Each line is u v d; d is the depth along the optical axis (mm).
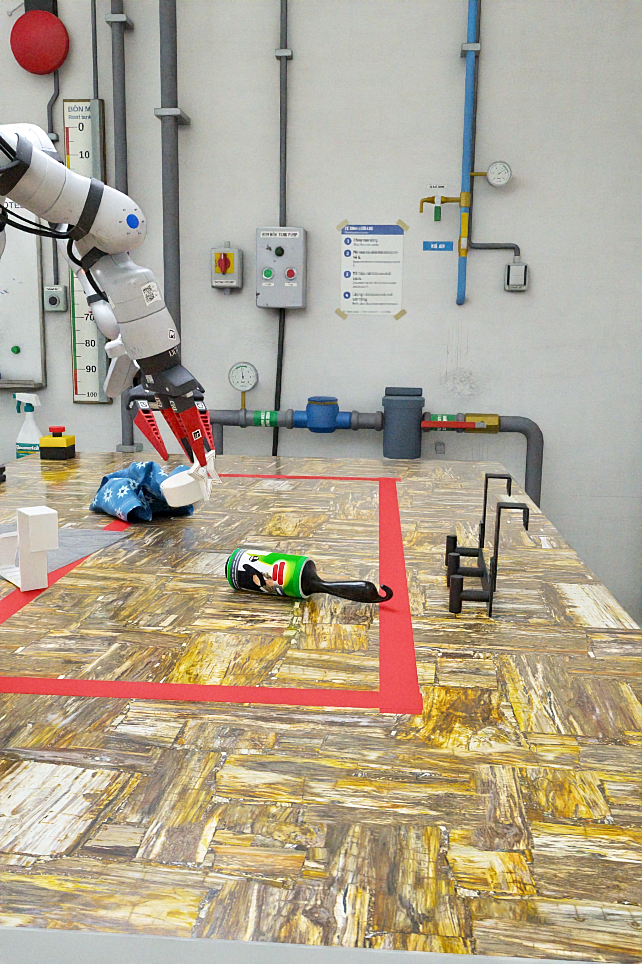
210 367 3149
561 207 2952
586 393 3048
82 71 3014
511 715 787
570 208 2950
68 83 3025
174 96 2882
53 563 1265
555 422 3074
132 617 1038
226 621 1029
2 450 3270
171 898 528
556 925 509
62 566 1250
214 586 1167
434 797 646
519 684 856
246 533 1472
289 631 997
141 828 601
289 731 749
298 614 1057
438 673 881
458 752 716
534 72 2888
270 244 2959
